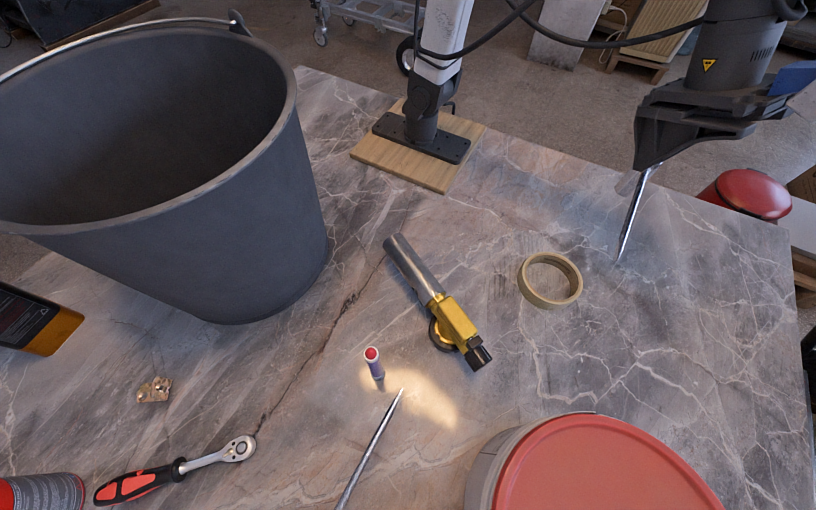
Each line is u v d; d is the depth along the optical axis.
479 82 2.211
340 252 0.520
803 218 1.328
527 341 0.445
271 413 0.397
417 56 0.480
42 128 0.335
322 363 0.429
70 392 0.409
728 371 0.425
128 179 0.428
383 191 0.590
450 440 0.382
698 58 0.299
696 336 0.450
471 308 0.470
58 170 0.349
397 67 2.306
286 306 0.464
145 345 0.440
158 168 0.457
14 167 0.307
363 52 2.413
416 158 0.618
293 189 0.336
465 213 0.563
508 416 0.396
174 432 0.386
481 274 0.500
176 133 0.448
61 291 0.482
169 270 0.291
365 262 0.510
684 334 0.451
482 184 0.600
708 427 0.391
